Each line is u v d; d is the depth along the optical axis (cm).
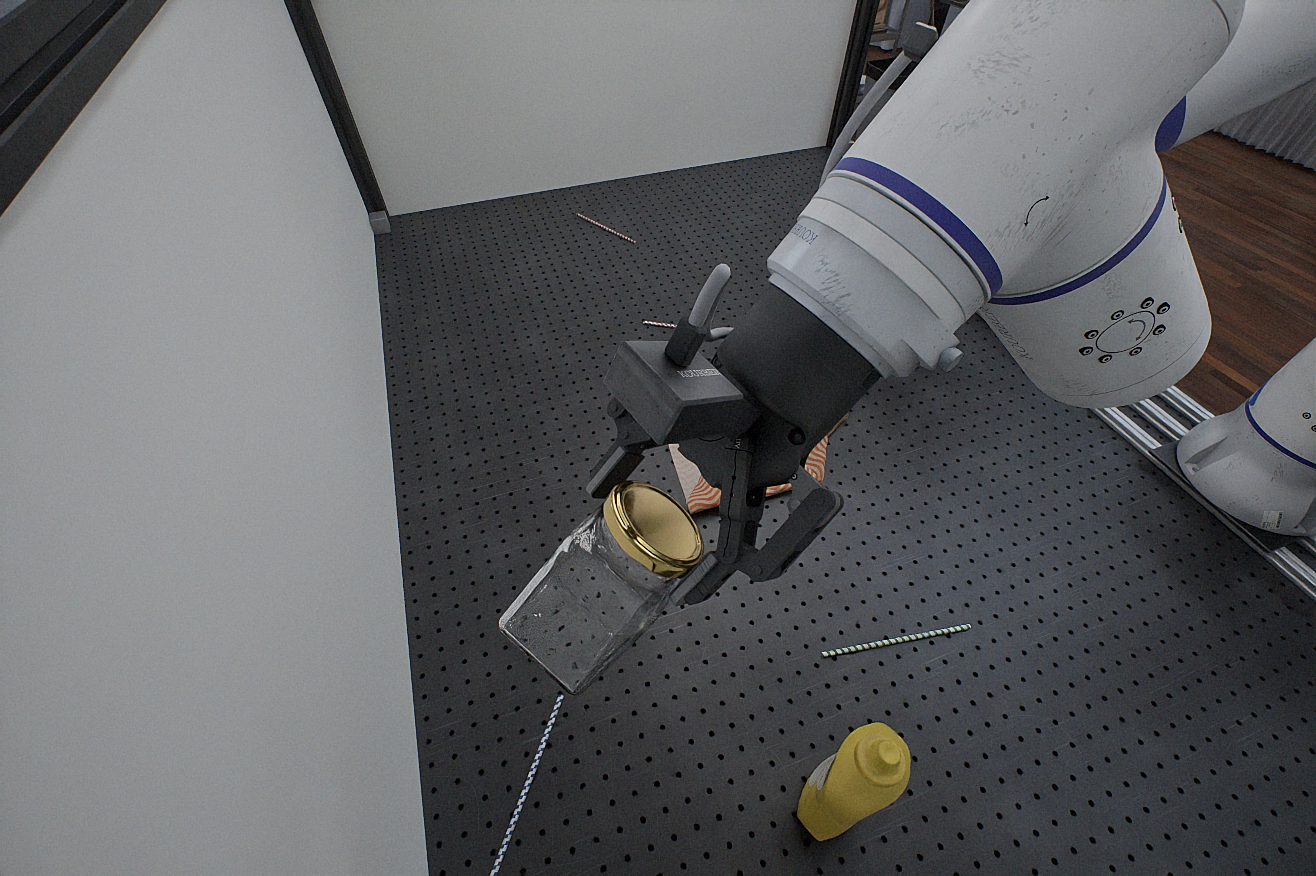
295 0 103.4
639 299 117.4
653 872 56.1
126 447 29.8
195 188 46.2
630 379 23.3
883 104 339.6
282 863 33.2
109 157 35.3
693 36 133.7
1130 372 32.7
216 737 30.5
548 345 107.8
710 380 24.1
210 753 29.7
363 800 46.1
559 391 99.8
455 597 74.8
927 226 25.3
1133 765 62.3
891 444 92.3
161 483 31.9
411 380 101.4
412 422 95.3
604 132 142.5
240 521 39.2
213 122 53.8
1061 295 28.4
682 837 57.9
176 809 26.4
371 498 72.2
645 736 64.1
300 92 95.7
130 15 34.2
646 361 22.9
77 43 29.1
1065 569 77.8
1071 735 64.3
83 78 27.6
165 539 30.9
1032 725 65.0
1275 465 75.3
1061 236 25.7
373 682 55.5
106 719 23.9
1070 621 73.0
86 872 21.1
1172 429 92.5
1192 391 230.1
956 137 23.1
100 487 27.2
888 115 25.5
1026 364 35.9
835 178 26.7
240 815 30.7
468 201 143.0
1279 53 33.6
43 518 23.6
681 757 62.7
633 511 31.6
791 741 63.8
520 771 61.7
